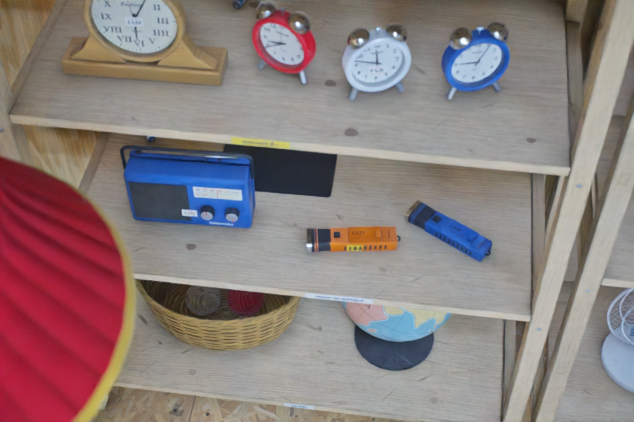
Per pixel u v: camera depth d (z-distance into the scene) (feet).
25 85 4.963
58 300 2.387
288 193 6.067
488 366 6.707
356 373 6.670
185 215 5.805
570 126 4.849
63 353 2.360
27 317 2.303
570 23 5.388
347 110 4.839
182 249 5.780
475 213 5.965
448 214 5.960
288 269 5.681
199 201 5.709
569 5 5.327
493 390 6.582
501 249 5.779
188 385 6.609
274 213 5.967
